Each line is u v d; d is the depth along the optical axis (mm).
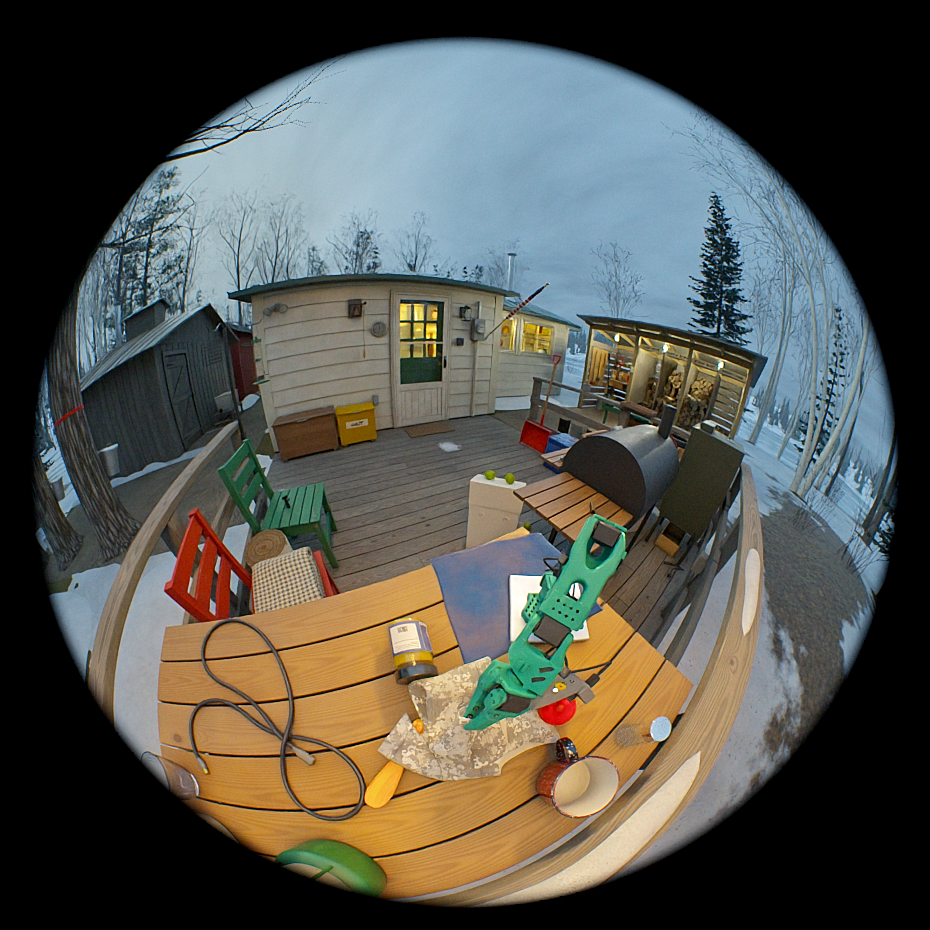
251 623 298
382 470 2548
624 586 1336
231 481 878
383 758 165
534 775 147
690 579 932
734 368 2557
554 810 88
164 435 2229
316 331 2415
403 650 281
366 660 304
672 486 1428
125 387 1247
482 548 552
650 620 1071
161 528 385
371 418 3028
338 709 219
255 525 1030
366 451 2932
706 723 108
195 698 113
